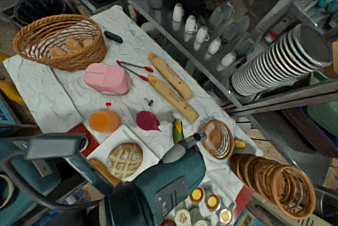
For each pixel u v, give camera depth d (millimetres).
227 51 426
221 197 365
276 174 226
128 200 55
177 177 80
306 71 201
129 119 379
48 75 356
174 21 417
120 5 509
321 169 375
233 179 390
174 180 77
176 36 400
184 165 90
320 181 362
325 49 196
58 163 432
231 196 372
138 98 402
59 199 339
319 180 362
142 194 66
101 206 53
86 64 361
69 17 327
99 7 458
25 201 216
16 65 345
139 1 413
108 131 330
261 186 262
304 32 200
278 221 955
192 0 404
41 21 305
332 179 1473
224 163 398
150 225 55
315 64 191
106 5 467
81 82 377
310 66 183
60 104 343
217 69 395
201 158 102
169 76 392
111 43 435
